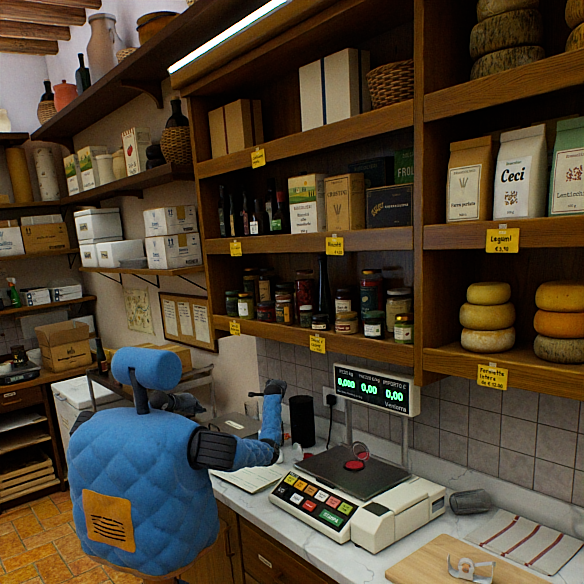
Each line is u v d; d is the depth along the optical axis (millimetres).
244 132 1986
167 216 2549
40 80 4009
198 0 1865
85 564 3079
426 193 1334
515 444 1531
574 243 1066
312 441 2154
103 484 1448
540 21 1138
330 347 1738
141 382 1514
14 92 3926
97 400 3293
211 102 2142
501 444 1568
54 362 3815
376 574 1373
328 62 1573
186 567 1487
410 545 1476
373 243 1491
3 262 4088
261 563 1755
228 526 1871
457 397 1658
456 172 1284
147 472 1378
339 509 1554
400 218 1469
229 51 1744
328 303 1907
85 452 1477
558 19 1202
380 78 1387
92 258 3461
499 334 1336
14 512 3767
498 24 1137
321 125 1648
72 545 3285
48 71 4012
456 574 1311
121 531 1451
